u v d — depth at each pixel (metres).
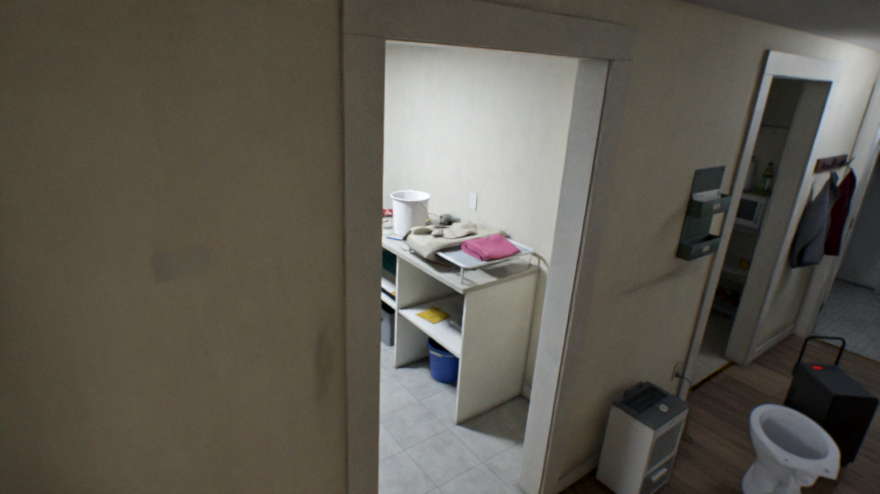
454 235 2.943
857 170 3.619
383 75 1.175
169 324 1.074
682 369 2.940
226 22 0.961
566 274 1.983
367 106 1.176
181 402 1.144
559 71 2.546
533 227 2.874
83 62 0.849
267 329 1.219
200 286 1.089
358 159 1.205
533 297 2.935
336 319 1.334
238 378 1.213
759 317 3.487
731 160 2.471
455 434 2.797
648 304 2.409
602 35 1.590
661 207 2.194
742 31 2.148
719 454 2.743
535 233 2.869
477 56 3.024
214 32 0.954
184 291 1.071
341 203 1.234
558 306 2.046
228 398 1.213
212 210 1.054
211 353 1.152
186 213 1.025
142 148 0.942
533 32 1.413
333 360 1.370
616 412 2.349
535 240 2.878
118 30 0.864
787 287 3.708
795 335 4.120
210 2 0.934
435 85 3.411
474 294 2.616
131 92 0.904
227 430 1.239
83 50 0.844
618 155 1.877
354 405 1.444
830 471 2.115
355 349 1.381
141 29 0.884
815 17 2.004
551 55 1.538
